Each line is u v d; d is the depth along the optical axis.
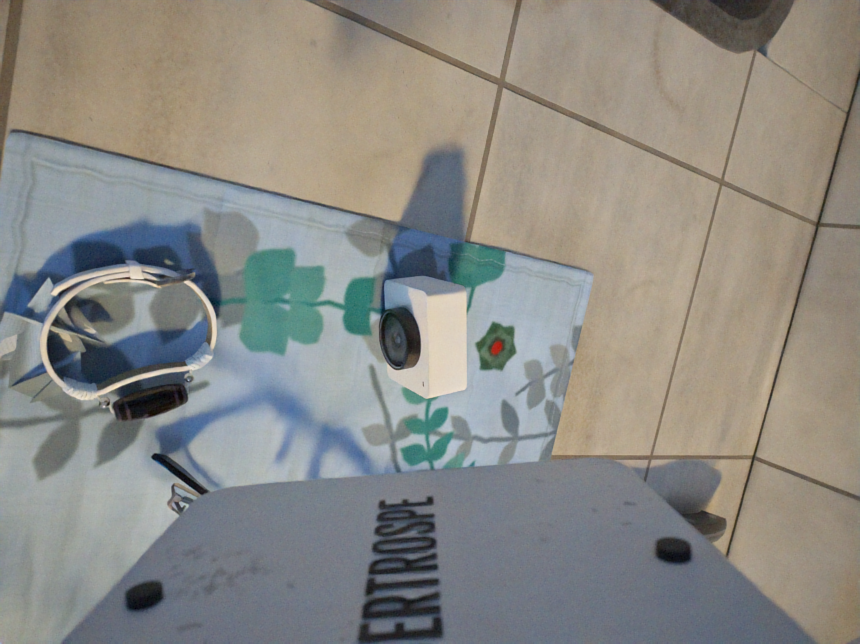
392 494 0.105
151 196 0.237
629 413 0.422
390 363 0.290
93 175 0.225
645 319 0.410
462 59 0.297
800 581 0.481
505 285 0.339
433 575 0.077
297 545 0.088
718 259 0.440
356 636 0.065
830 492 0.471
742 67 0.411
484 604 0.070
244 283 0.262
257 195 0.258
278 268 0.269
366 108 0.277
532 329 0.357
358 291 0.292
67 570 0.248
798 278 0.504
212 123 0.244
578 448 0.401
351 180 0.280
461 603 0.070
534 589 0.072
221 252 0.255
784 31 0.428
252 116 0.251
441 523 0.092
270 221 0.263
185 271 0.246
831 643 0.459
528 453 0.376
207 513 0.103
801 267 0.503
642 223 0.390
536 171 0.336
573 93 0.338
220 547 0.089
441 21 0.288
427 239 0.306
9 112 0.209
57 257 0.224
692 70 0.386
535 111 0.327
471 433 0.347
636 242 0.390
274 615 0.070
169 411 0.256
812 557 0.476
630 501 0.096
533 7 0.313
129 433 0.250
